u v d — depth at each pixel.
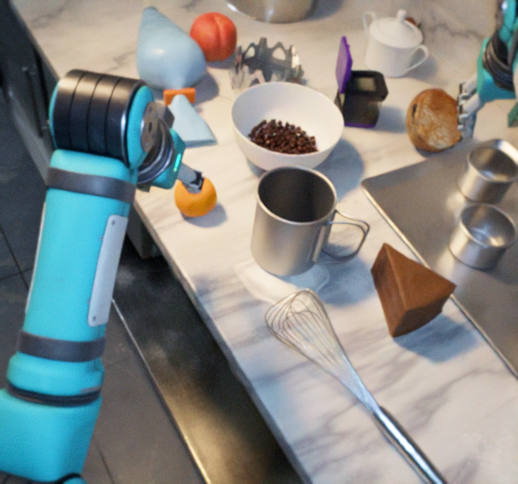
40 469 0.426
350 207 0.906
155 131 0.482
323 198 0.792
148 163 0.514
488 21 1.109
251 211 0.877
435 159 0.973
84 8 1.157
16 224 1.925
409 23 1.125
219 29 1.041
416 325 0.757
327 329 0.764
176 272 0.817
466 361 0.759
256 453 1.346
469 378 0.744
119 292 1.571
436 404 0.716
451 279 0.836
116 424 1.555
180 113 0.957
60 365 0.435
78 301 0.439
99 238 0.443
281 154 0.849
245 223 0.861
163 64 0.957
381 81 1.001
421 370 0.743
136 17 1.160
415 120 0.958
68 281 0.436
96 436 1.530
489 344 0.779
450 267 0.850
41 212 1.968
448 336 0.779
